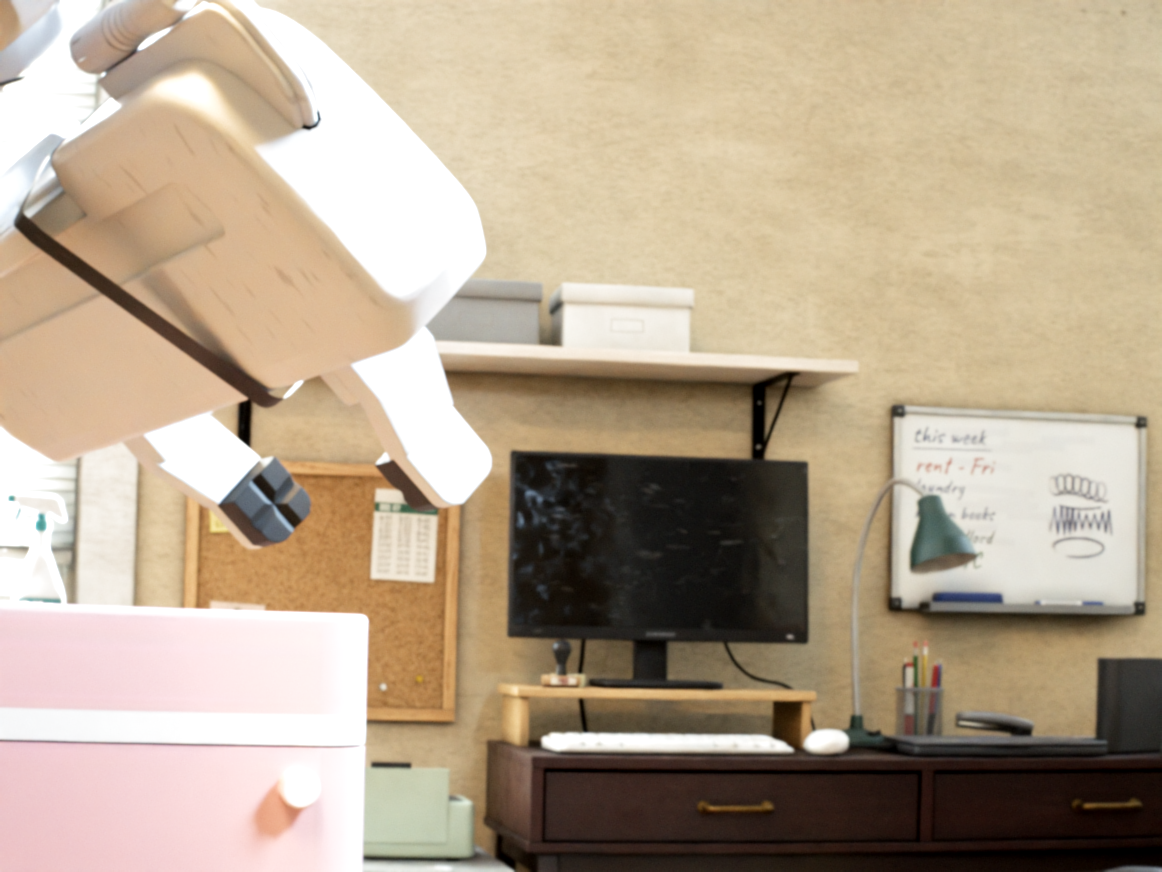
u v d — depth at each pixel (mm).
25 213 524
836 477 3957
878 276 3996
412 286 469
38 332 567
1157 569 4058
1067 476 4026
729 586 3692
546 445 3867
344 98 469
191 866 720
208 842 723
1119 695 3586
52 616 708
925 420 3983
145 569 3729
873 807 3385
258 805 730
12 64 498
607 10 3939
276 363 504
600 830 3307
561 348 3627
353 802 747
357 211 464
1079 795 3447
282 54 454
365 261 463
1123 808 3424
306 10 3842
